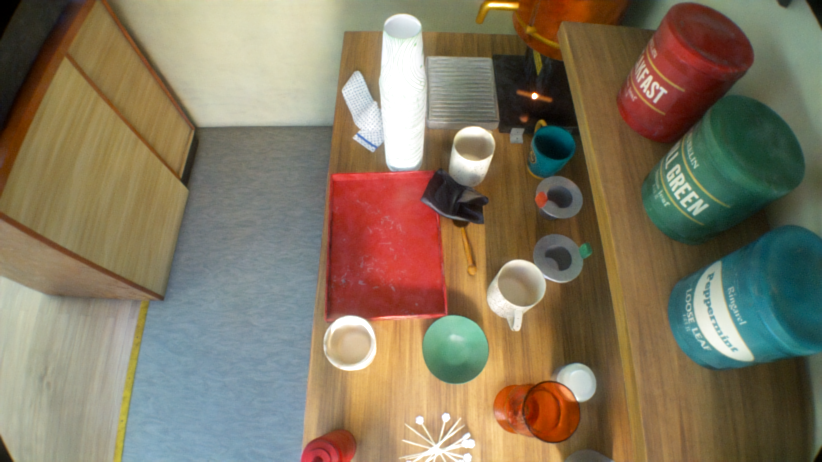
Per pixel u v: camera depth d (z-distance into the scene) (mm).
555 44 667
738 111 303
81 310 1596
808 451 299
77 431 1402
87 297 1611
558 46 668
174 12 1341
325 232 782
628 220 390
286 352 1556
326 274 717
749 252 266
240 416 1458
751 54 331
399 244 768
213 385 1499
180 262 1692
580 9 595
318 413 654
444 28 1448
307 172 1876
